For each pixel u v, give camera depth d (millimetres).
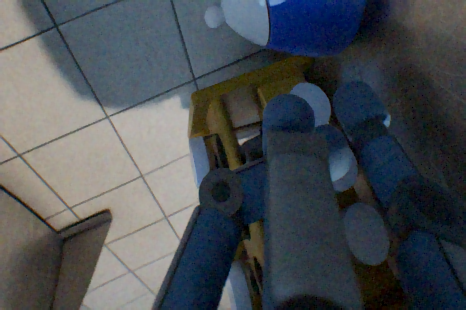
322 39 231
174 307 94
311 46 240
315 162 89
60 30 361
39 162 457
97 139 471
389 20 207
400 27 198
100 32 379
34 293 466
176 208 644
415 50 191
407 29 192
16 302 439
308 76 380
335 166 129
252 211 120
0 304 420
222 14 251
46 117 418
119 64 412
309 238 67
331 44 236
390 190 117
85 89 416
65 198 518
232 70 486
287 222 72
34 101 399
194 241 109
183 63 446
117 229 616
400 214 109
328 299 57
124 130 479
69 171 487
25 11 335
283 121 120
